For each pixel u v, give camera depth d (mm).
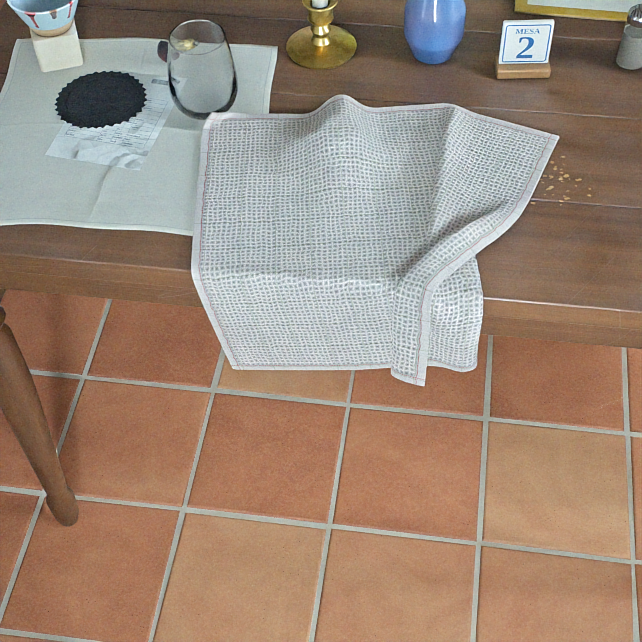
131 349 2110
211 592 1785
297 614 1757
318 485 1908
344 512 1873
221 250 1239
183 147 1355
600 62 1439
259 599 1776
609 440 1951
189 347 2109
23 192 1311
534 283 1199
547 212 1268
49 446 1684
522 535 1836
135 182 1317
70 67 1459
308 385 2044
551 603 1758
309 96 1412
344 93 1413
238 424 1993
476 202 1276
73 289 1361
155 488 1912
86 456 1958
